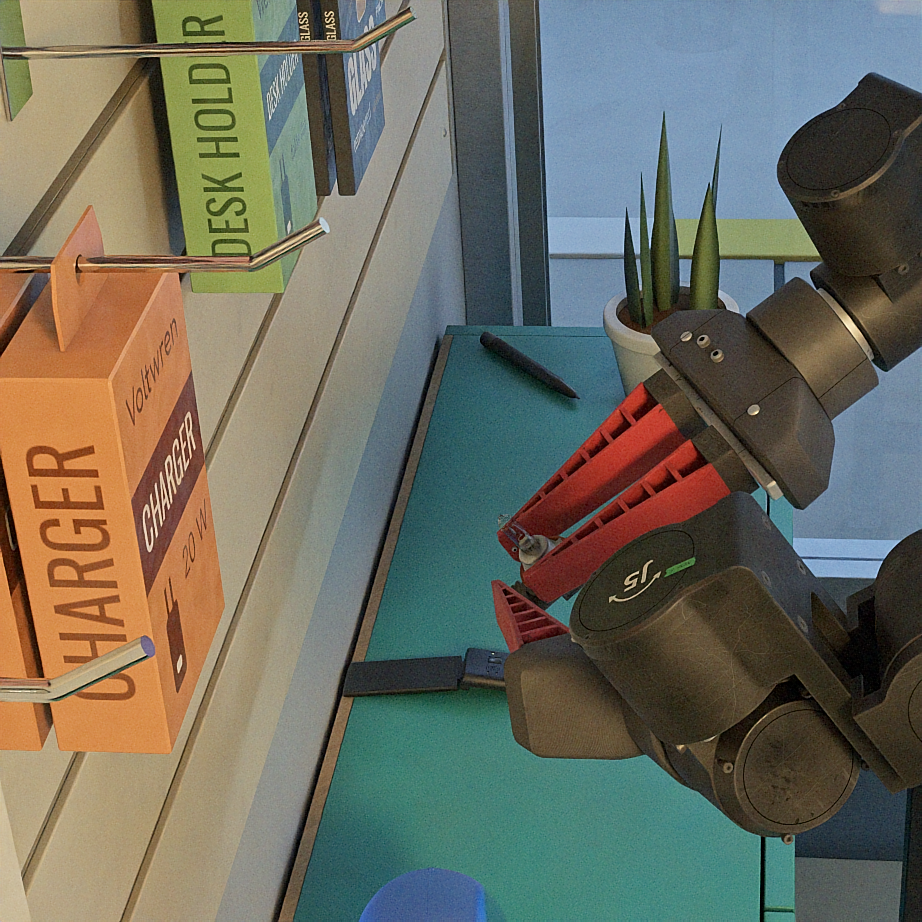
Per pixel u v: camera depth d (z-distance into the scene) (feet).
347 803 4.368
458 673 4.659
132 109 2.902
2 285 2.028
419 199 5.325
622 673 2.408
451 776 4.422
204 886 3.361
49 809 2.672
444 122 5.713
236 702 3.546
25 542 1.953
